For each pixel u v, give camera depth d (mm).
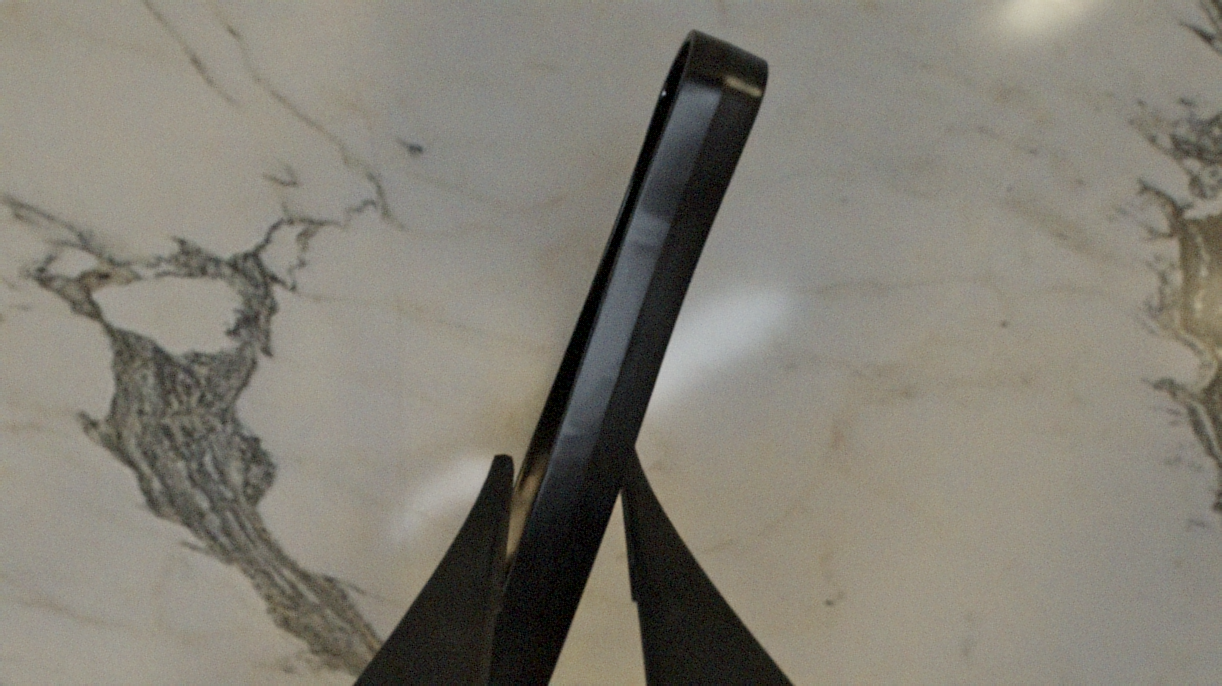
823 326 242
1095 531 248
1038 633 250
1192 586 250
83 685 241
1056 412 245
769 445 243
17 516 237
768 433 243
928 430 245
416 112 234
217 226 234
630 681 246
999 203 241
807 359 242
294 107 233
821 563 246
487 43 233
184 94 231
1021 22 238
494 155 235
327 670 243
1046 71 239
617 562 244
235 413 237
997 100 239
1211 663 252
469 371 239
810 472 244
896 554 247
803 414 243
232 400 237
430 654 109
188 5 230
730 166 133
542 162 236
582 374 137
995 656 250
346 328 237
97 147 231
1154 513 248
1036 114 240
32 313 234
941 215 241
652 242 136
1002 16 237
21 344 234
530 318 239
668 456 242
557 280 238
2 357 234
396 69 233
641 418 140
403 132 234
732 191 238
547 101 235
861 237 240
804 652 248
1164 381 246
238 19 231
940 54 238
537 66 234
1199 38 240
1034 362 244
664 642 109
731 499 244
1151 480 248
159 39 230
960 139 239
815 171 239
